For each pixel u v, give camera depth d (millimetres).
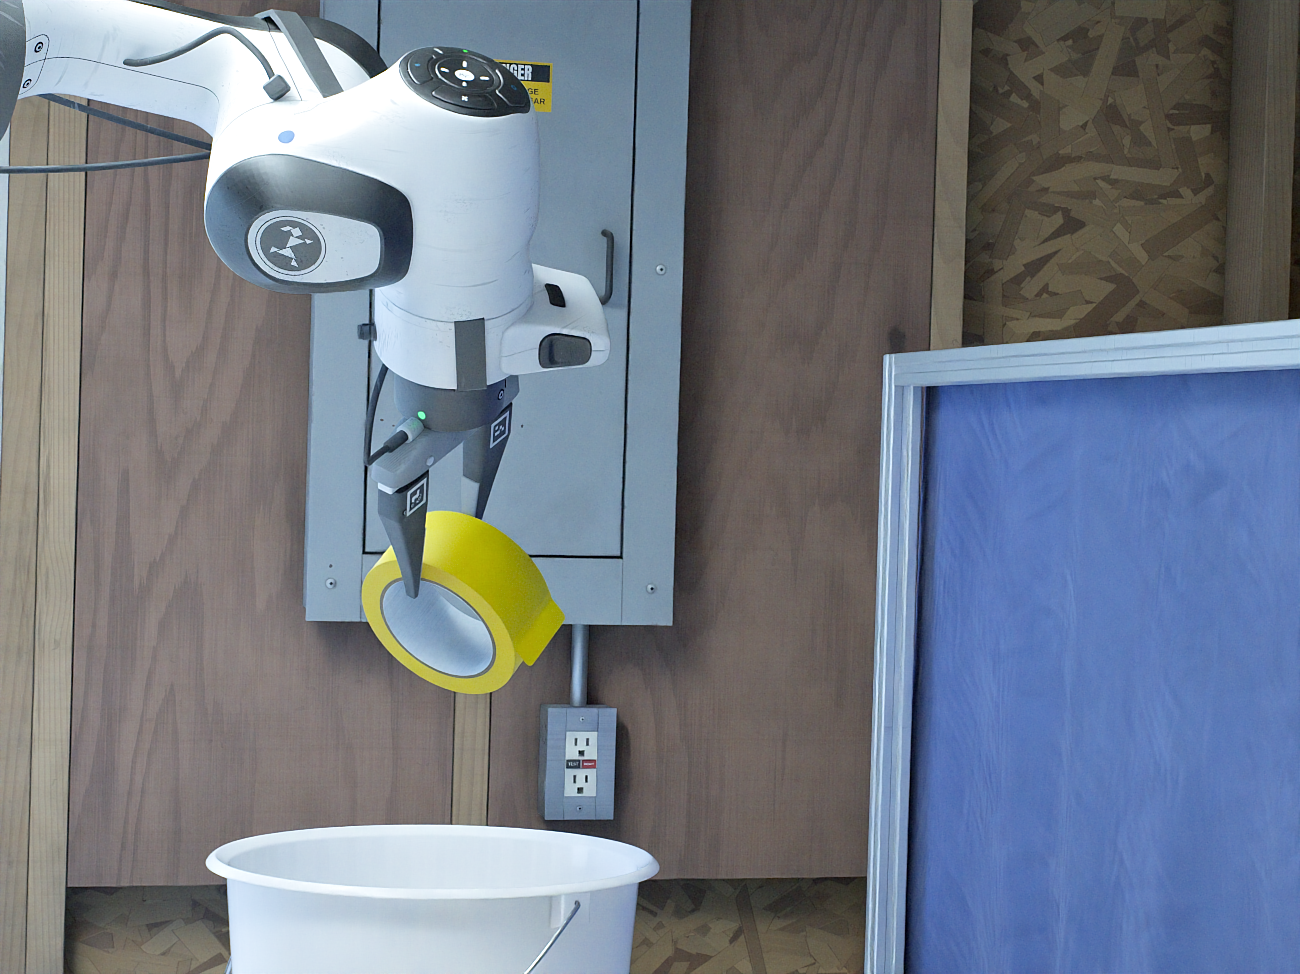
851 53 2779
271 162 1324
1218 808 1839
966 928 2318
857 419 2789
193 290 2609
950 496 2353
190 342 2609
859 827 2798
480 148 1324
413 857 1700
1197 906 1858
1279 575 1743
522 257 1392
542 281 1449
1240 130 2961
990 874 2232
